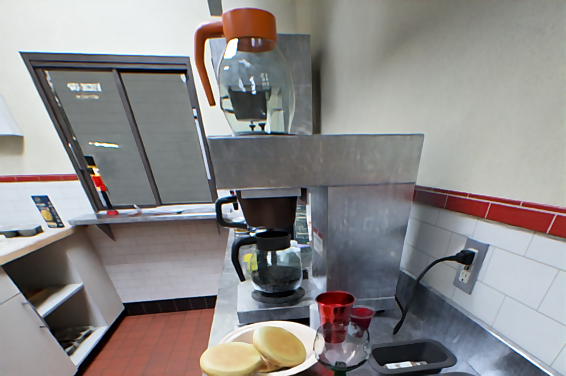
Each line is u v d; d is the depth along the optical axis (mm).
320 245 756
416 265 853
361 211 661
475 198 584
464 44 565
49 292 2045
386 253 738
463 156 610
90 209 2253
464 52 568
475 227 606
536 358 510
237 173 568
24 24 1645
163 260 2592
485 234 582
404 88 784
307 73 1465
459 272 667
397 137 579
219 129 2092
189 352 2302
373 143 578
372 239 707
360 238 700
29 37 1677
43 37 1686
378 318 829
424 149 737
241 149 545
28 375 1560
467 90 574
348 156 584
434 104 675
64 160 2044
